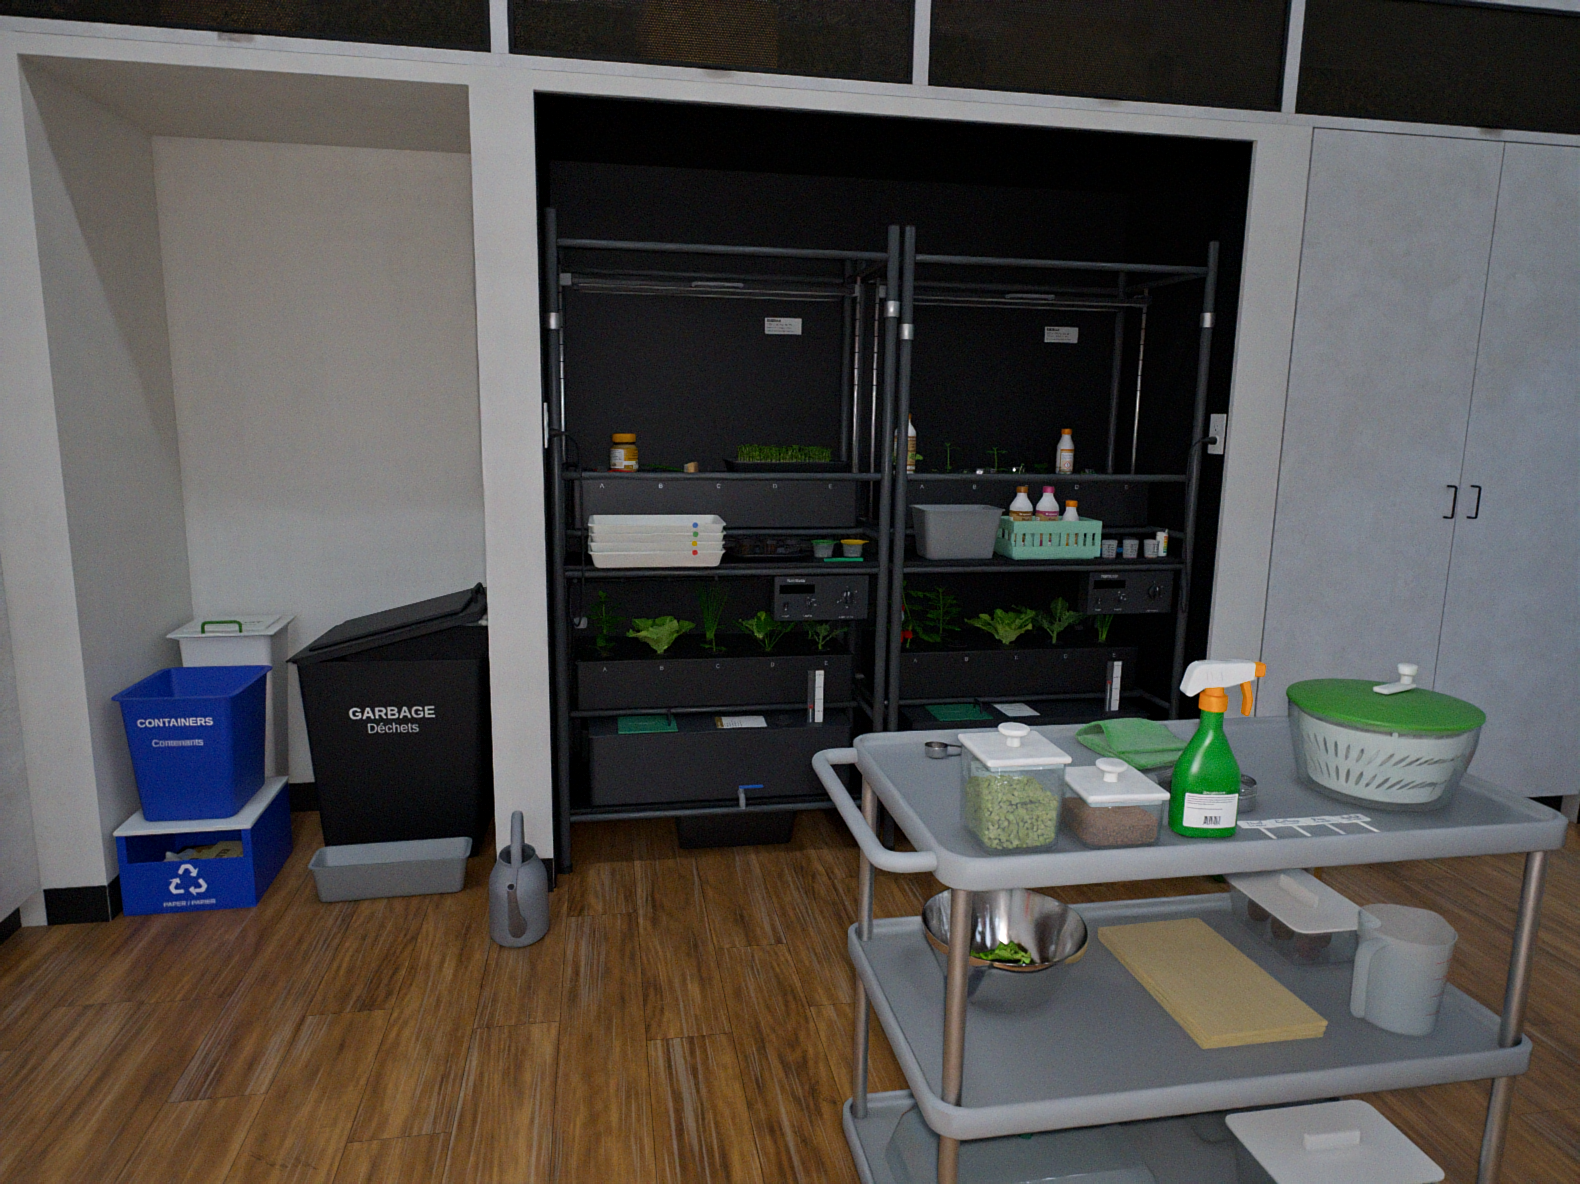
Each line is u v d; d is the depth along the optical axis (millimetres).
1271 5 2749
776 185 3264
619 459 3161
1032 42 2654
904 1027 1413
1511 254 3002
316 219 3051
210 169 2978
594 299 3187
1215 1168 1599
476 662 2885
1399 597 3140
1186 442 3156
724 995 2332
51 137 2399
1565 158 2978
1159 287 3294
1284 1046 1383
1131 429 3482
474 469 3258
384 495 3223
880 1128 1677
